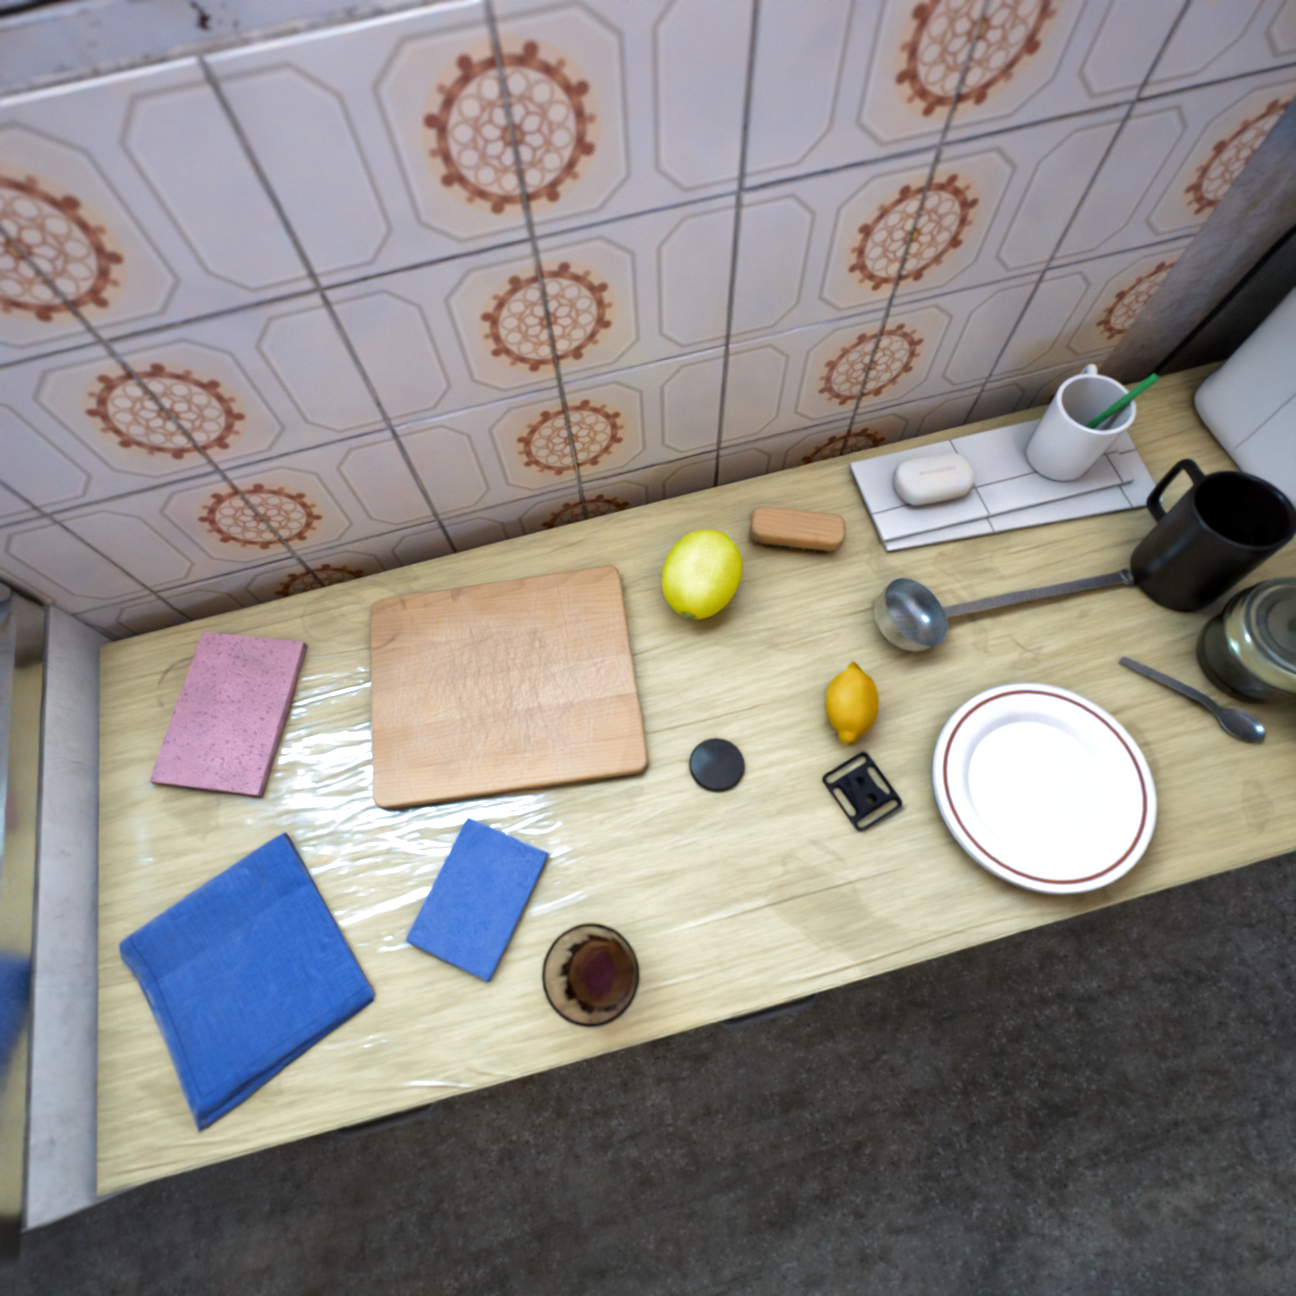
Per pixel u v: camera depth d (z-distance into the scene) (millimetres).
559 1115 1279
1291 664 663
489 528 860
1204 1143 1216
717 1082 1286
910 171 577
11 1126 577
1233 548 675
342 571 861
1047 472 814
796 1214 1209
